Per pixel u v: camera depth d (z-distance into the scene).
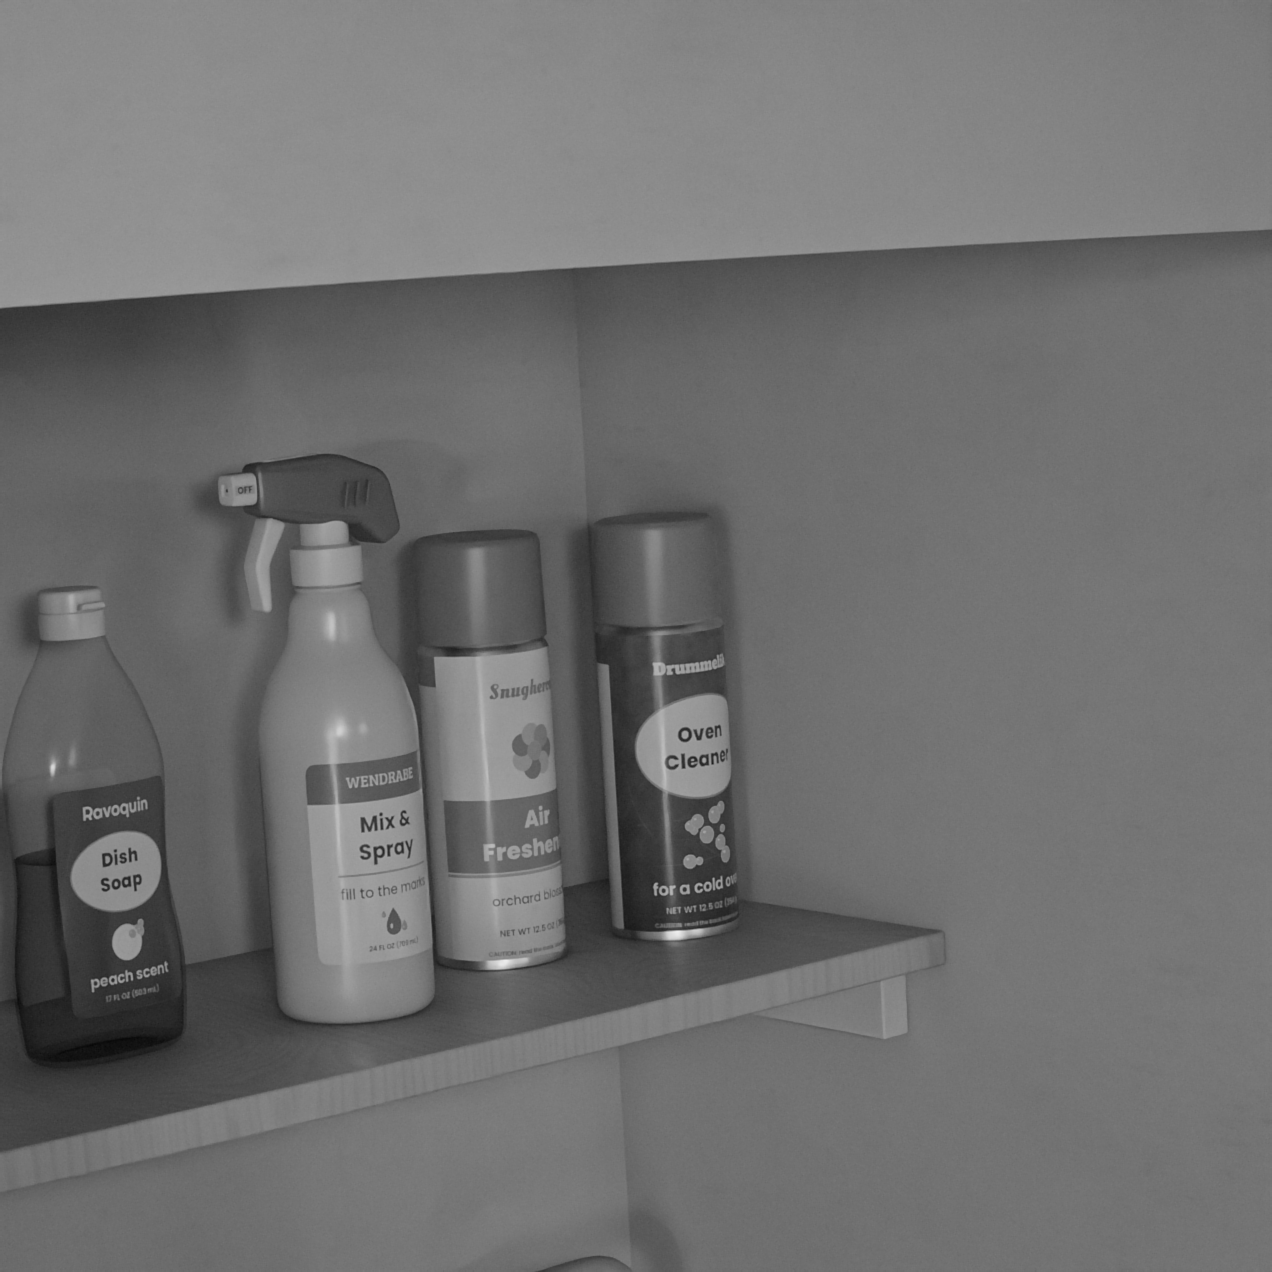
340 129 0.983
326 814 1.614
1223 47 1.230
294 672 1.622
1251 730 1.601
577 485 1.949
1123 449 1.642
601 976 1.709
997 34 1.154
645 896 1.787
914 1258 1.817
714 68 1.073
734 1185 1.923
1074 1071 1.713
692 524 1.771
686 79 1.066
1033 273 1.673
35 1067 1.571
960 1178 1.784
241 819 1.813
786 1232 1.894
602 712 1.796
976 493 1.720
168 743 1.782
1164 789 1.647
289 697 1.619
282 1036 1.612
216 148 0.956
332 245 0.983
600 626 1.792
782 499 1.830
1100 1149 1.705
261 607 1.613
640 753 1.778
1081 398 1.659
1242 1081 1.628
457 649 1.724
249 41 0.961
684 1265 1.965
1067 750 1.693
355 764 1.613
